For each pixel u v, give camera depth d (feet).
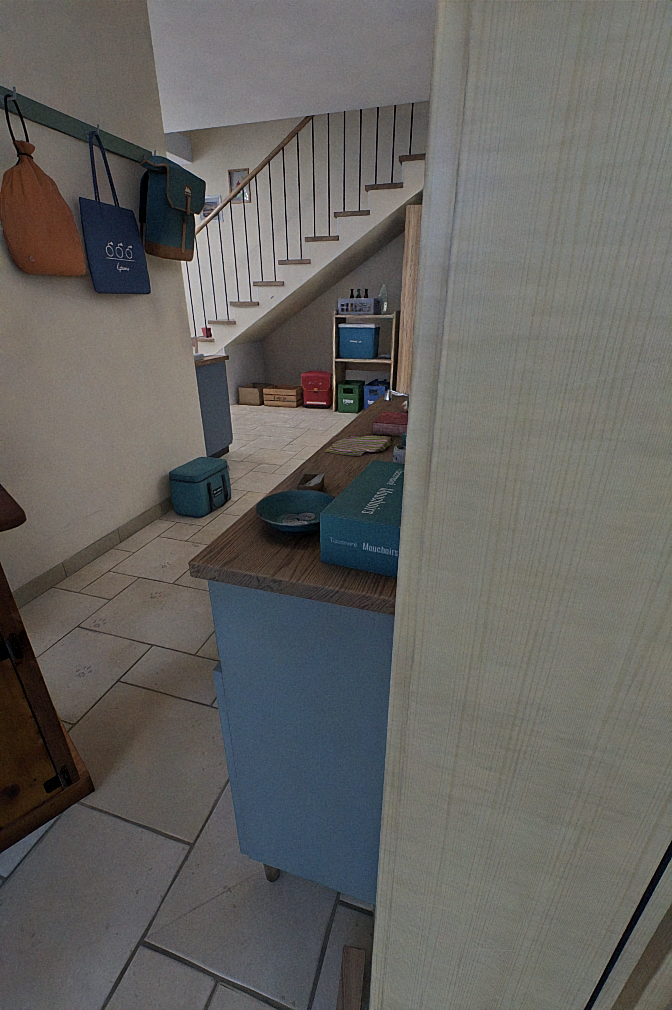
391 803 0.989
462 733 0.821
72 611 5.859
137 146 6.778
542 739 0.771
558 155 0.461
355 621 1.867
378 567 1.858
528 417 0.570
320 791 2.416
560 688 0.719
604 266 0.486
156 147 7.210
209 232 17.943
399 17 8.322
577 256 0.490
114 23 6.212
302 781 2.428
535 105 0.451
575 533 0.612
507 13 0.432
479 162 0.482
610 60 0.424
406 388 14.984
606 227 0.473
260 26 8.581
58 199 5.449
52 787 3.431
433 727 0.837
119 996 2.627
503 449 0.595
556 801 0.819
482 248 0.513
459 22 0.456
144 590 6.276
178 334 8.281
